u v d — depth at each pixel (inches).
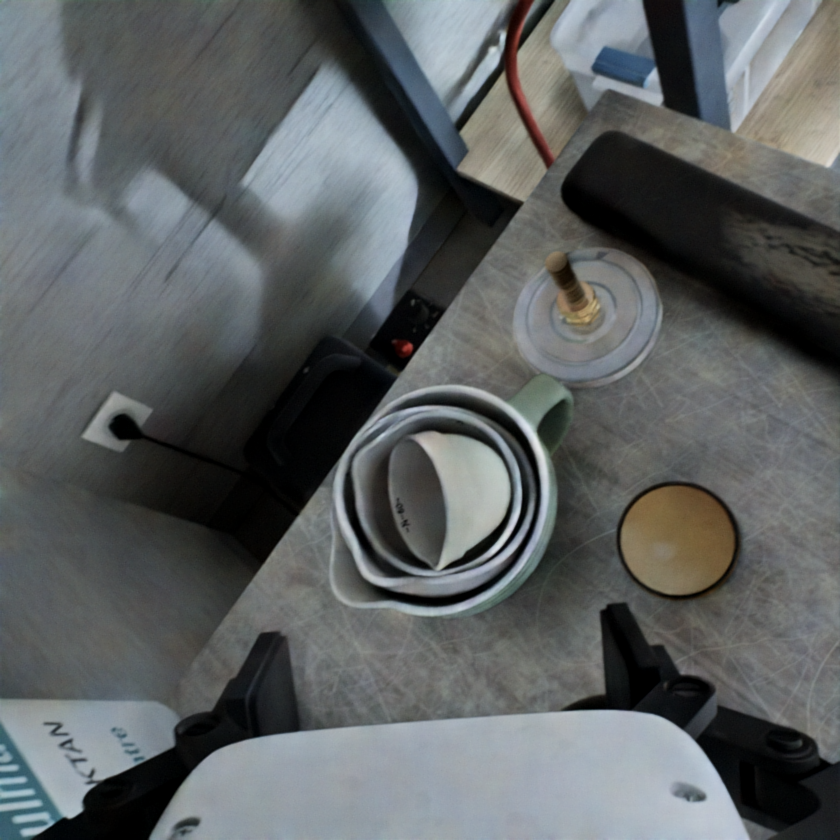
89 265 42.90
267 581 19.49
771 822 6.42
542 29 56.67
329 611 18.59
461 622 17.28
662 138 18.89
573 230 19.09
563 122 53.60
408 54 47.51
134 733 16.82
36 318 42.26
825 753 14.00
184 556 51.19
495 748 5.82
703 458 16.32
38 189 38.92
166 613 41.13
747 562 15.41
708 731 6.75
